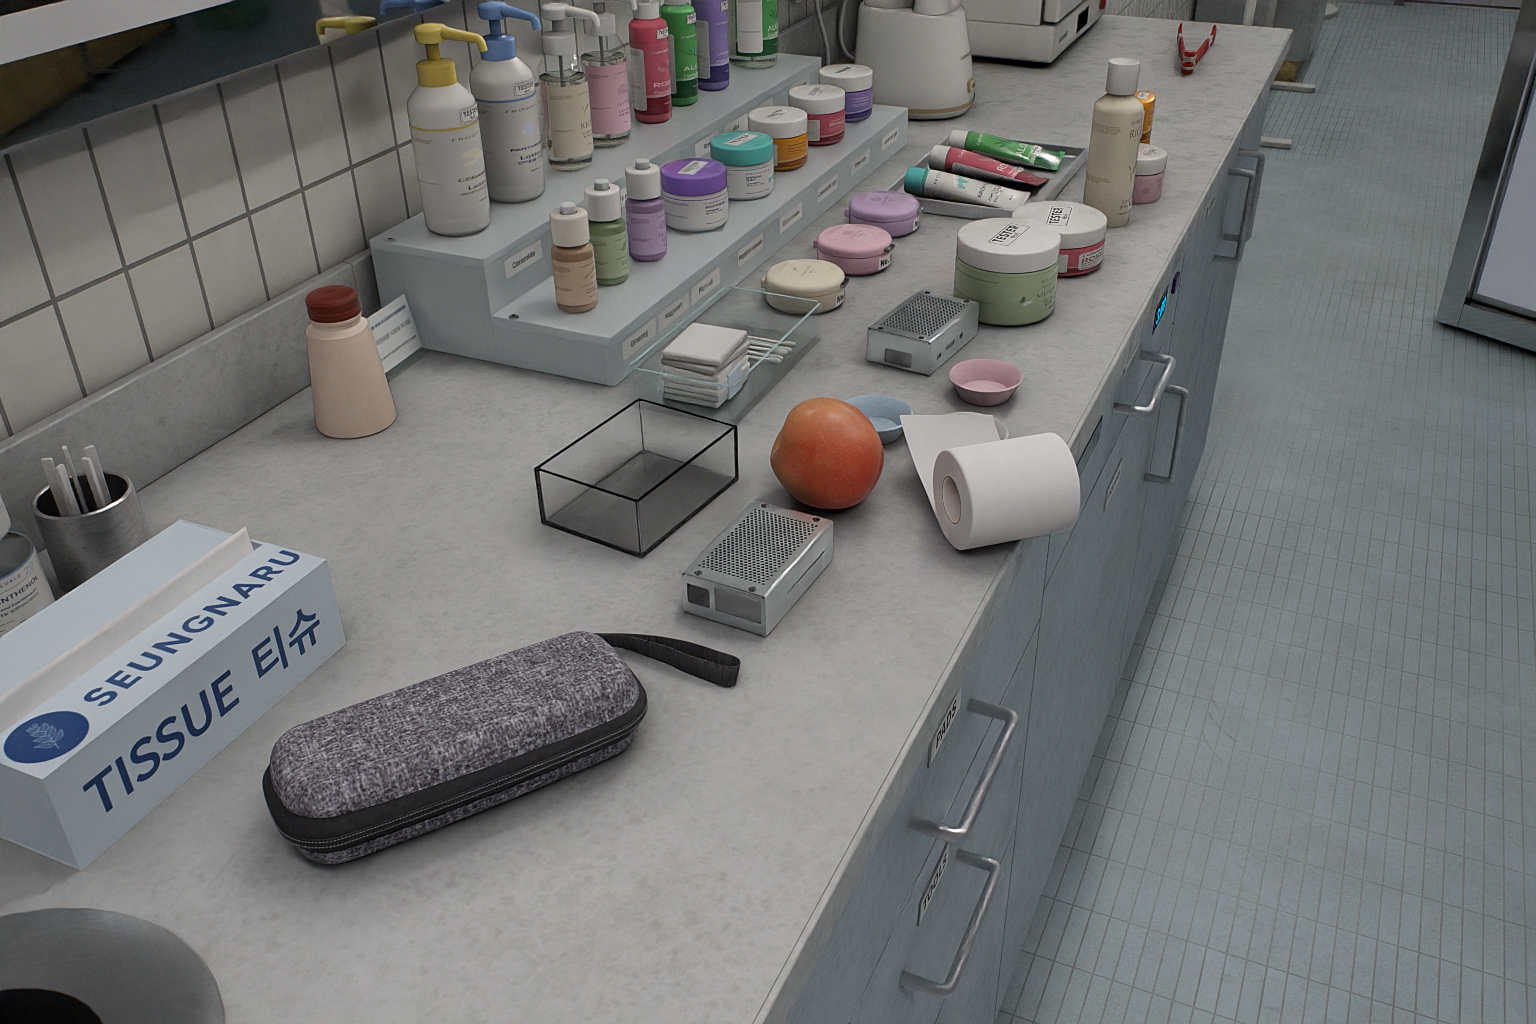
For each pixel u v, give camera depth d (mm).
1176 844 1881
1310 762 2018
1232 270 2290
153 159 942
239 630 733
